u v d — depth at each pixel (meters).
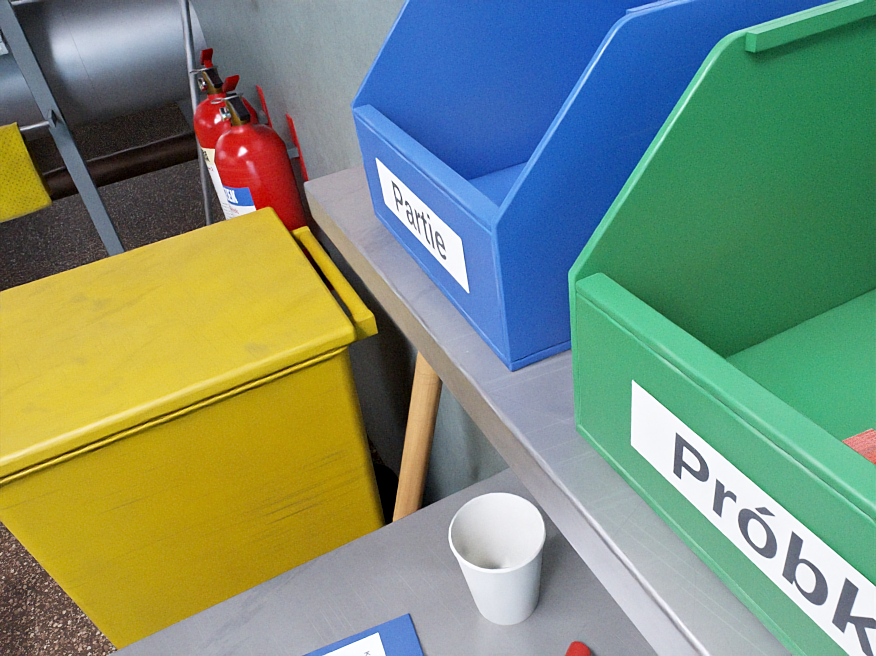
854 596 0.121
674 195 0.174
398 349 1.286
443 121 0.326
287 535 1.137
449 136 0.331
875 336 0.214
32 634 1.725
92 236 3.591
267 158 1.384
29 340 1.060
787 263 0.206
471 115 0.330
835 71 0.177
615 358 0.168
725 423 0.138
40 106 2.044
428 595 0.627
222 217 3.552
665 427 0.158
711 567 0.163
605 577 0.184
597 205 0.211
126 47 2.198
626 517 0.179
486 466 1.025
